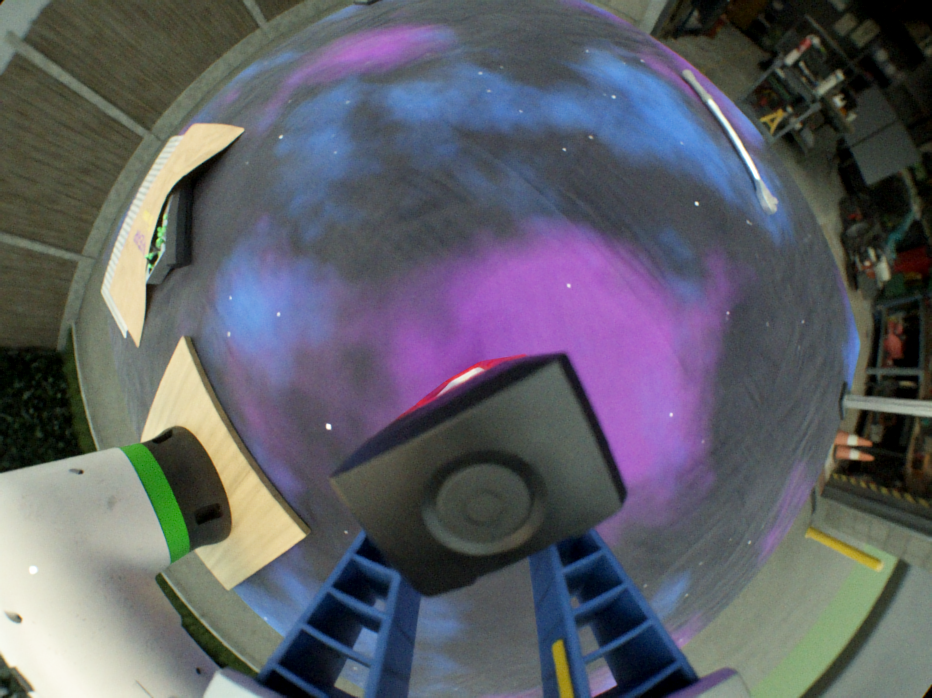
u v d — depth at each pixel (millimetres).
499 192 218
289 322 223
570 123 216
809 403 191
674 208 210
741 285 204
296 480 221
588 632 203
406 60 227
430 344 218
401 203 221
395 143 223
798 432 192
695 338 207
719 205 207
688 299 208
